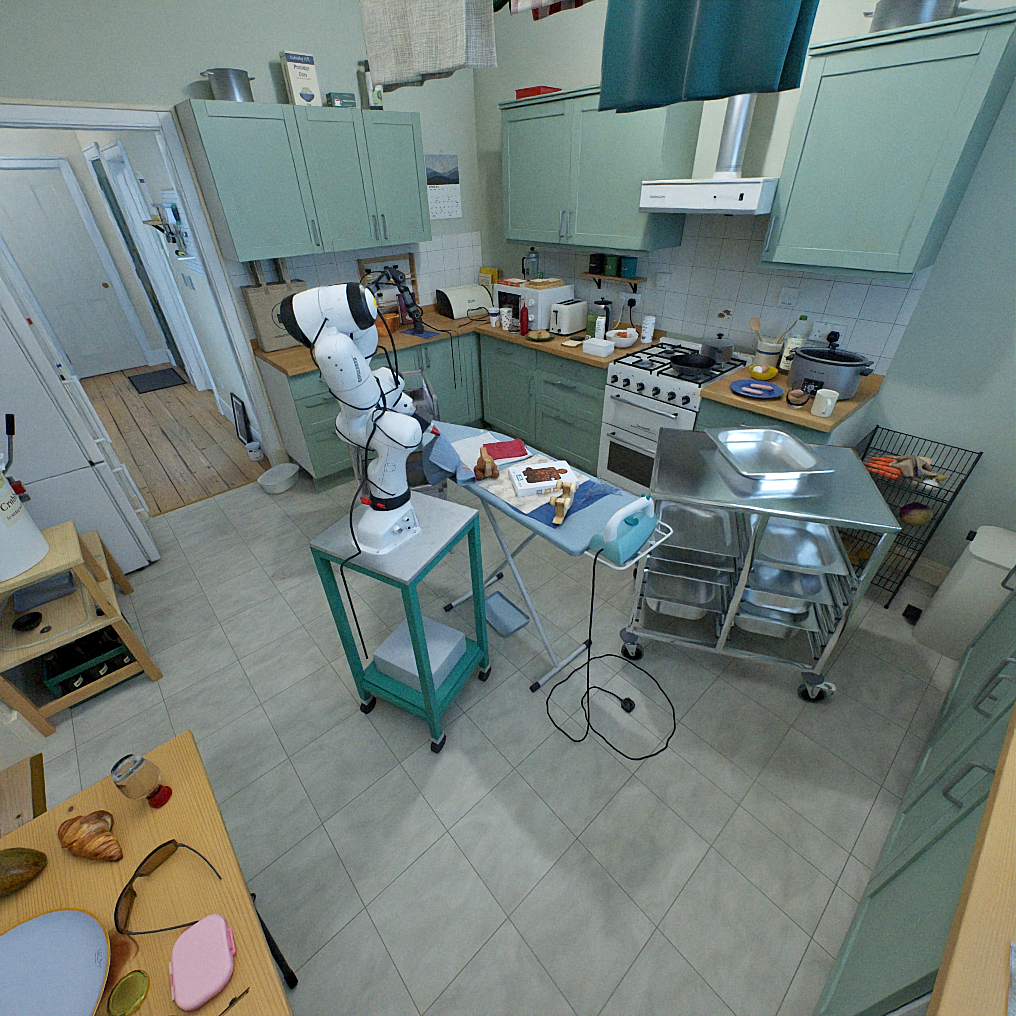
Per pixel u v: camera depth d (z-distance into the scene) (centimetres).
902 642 218.2
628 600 244.1
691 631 226.6
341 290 107.2
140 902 84.8
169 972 75.7
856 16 190.8
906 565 253.3
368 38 119.8
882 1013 84.6
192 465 375.8
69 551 176.4
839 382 213.6
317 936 138.0
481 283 405.2
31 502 226.0
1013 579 183.2
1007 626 157.2
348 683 207.8
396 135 292.7
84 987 75.2
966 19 150.4
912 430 229.8
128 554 262.7
